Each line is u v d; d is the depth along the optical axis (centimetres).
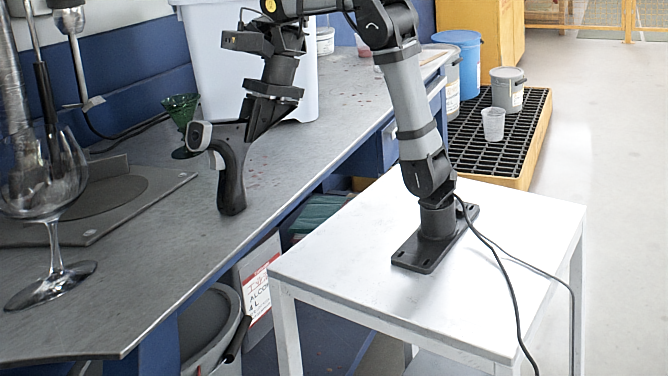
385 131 136.6
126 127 125.8
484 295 74.5
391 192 102.2
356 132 120.9
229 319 104.2
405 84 83.2
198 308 108.2
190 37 115.5
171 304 69.0
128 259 78.4
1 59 92.2
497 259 81.0
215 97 119.4
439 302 73.4
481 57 341.7
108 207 90.6
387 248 85.5
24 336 68.4
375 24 81.2
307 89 126.1
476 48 299.3
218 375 100.8
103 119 120.1
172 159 109.9
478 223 91.5
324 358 126.4
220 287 113.2
